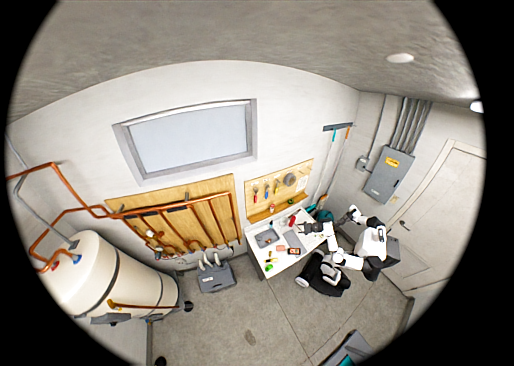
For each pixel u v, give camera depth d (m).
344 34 0.170
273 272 0.718
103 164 0.400
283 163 0.905
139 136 0.533
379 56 0.201
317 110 0.832
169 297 0.609
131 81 0.343
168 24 0.148
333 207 1.747
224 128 0.729
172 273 0.972
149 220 0.629
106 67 0.199
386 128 0.832
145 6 0.084
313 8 0.119
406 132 0.629
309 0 0.102
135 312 0.288
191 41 0.247
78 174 0.331
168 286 0.691
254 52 0.393
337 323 0.441
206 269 1.051
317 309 0.652
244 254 1.517
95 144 0.350
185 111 0.575
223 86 0.528
